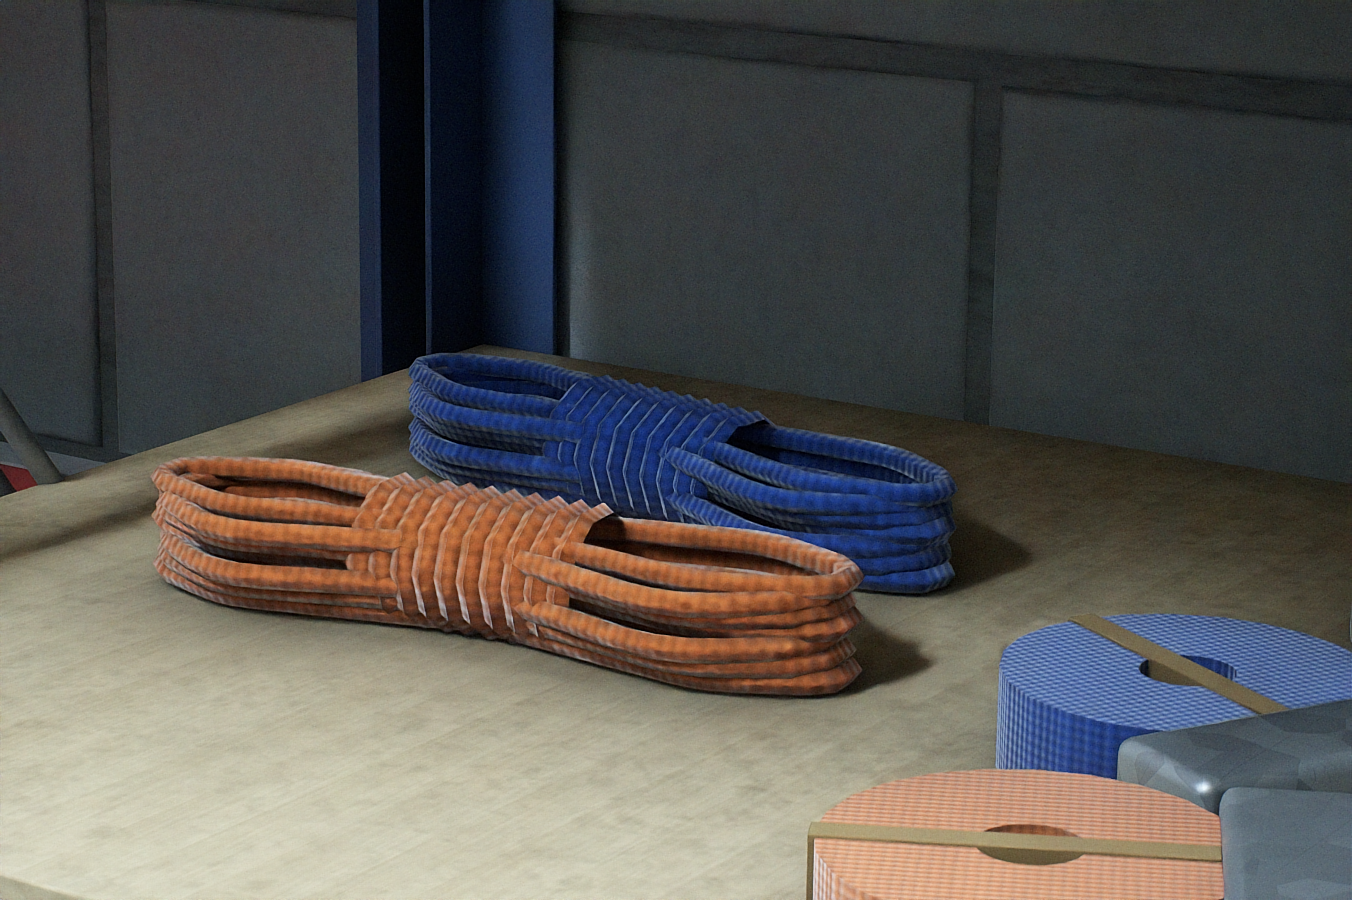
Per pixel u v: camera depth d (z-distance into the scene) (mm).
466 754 847
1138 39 1123
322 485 977
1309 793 742
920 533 970
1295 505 1077
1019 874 705
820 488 975
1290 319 1114
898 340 1197
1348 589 990
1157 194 1131
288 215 1333
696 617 879
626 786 826
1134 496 1085
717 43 1216
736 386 1220
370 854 782
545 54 1240
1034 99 1148
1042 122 1148
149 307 1381
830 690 889
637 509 1034
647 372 1239
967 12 1154
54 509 1055
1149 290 1139
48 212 1401
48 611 955
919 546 974
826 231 1203
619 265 1254
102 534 1029
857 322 1204
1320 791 764
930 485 968
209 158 1348
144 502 1064
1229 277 1123
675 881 768
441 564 922
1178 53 1116
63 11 1374
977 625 953
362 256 1305
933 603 972
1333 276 1103
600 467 1038
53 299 1410
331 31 1302
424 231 1280
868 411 1187
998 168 1163
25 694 887
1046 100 1145
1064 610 967
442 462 1076
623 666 903
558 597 906
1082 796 750
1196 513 1066
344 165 1313
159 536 1028
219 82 1337
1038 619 959
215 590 952
